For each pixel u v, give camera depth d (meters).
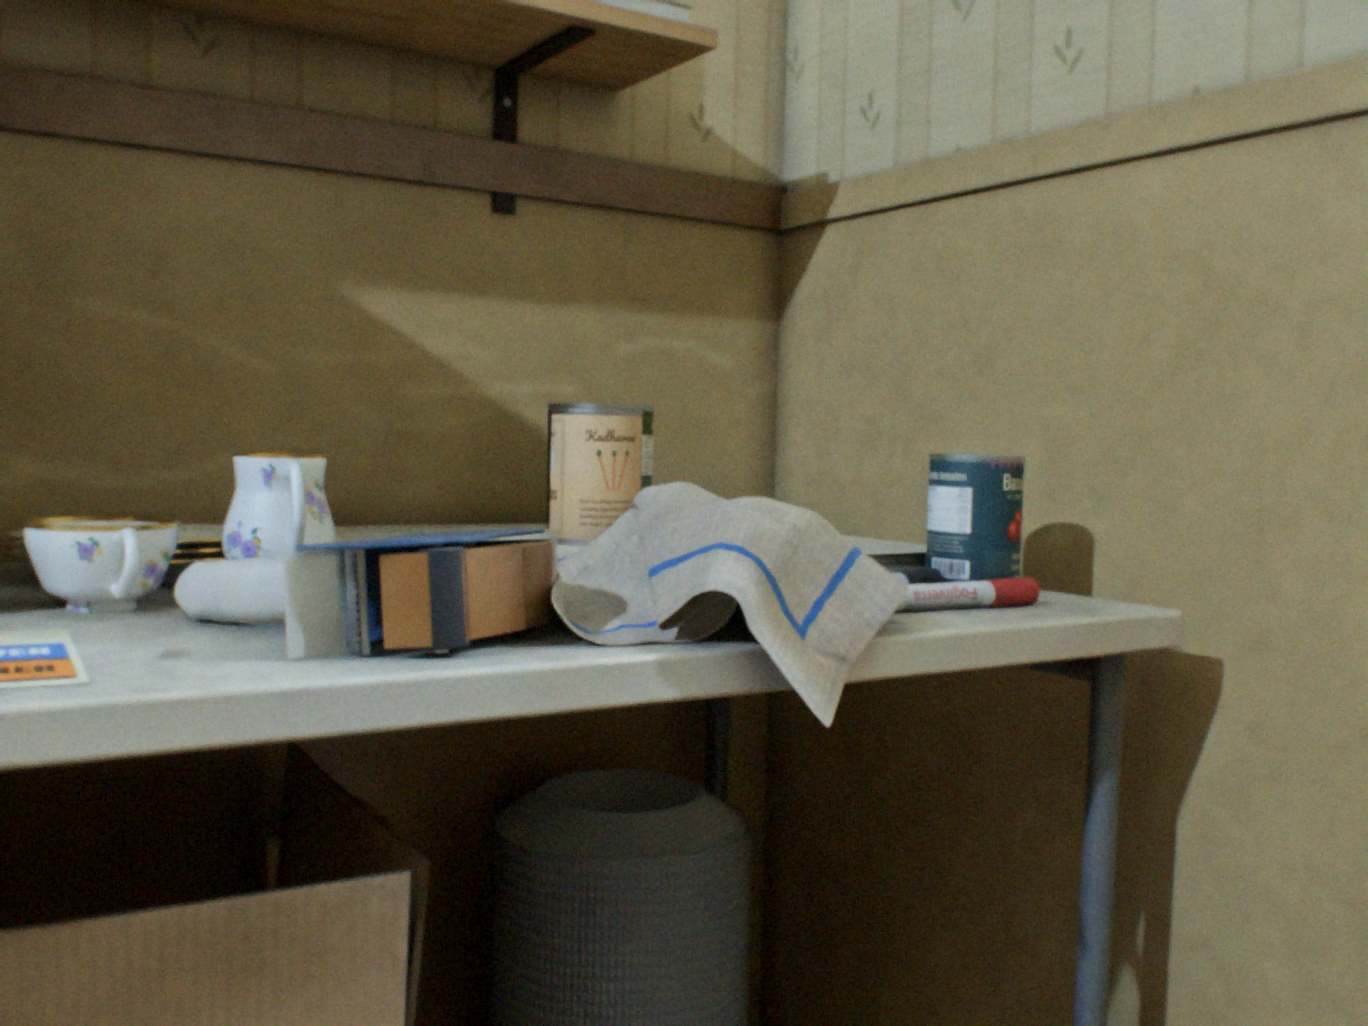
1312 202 0.916
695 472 1.418
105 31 1.070
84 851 0.890
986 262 1.191
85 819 0.892
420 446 1.244
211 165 1.123
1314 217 0.914
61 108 1.049
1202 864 0.999
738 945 1.148
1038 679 1.142
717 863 1.111
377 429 1.220
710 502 0.798
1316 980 0.917
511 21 1.112
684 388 1.404
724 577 0.698
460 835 1.293
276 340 1.164
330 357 1.191
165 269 1.108
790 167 1.446
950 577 0.990
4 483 1.051
